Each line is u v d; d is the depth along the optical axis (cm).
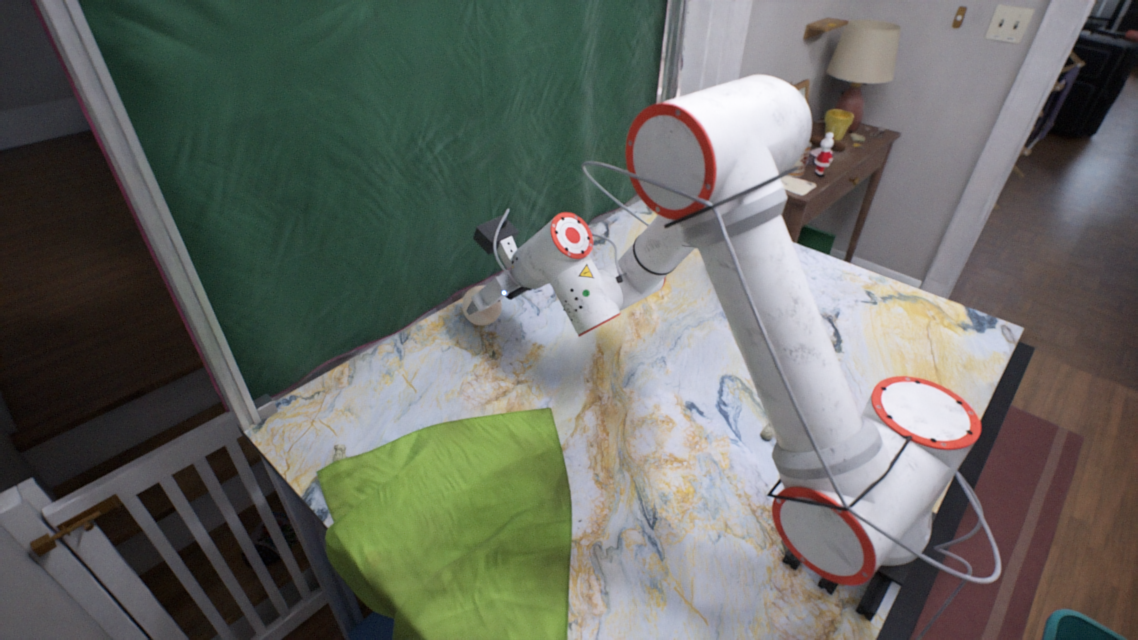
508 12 107.0
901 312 125.5
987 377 109.8
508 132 119.2
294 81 84.3
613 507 86.9
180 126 75.7
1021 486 200.9
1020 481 202.5
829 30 213.6
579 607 75.2
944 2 220.9
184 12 71.7
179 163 77.5
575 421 100.1
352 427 98.5
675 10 139.3
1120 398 235.5
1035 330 269.4
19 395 155.6
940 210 252.8
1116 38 427.4
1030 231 342.4
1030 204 369.7
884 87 246.9
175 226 76.8
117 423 160.0
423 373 109.1
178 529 157.7
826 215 288.3
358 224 101.4
